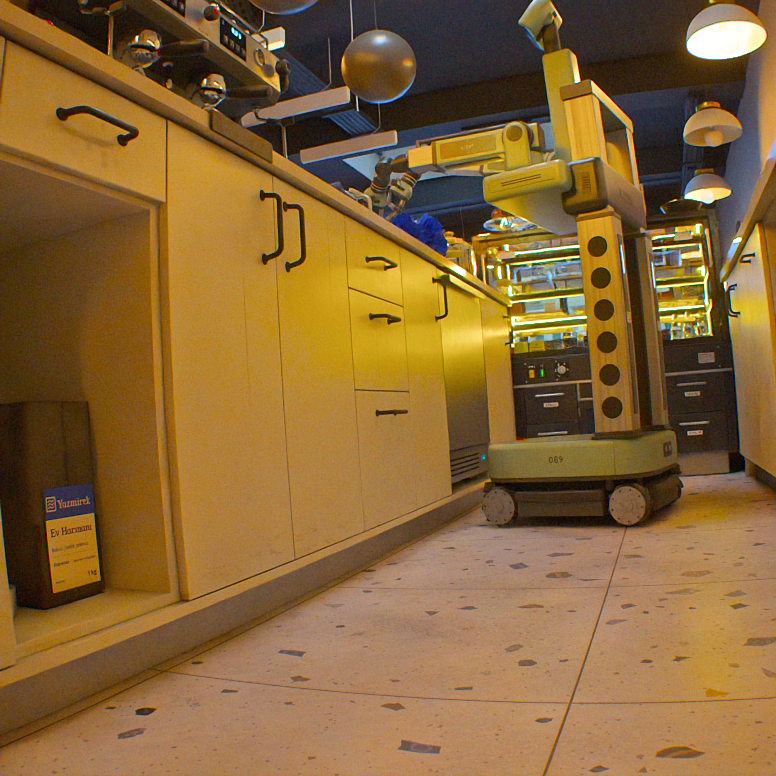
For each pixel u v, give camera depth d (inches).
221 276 49.10
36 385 46.48
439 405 93.81
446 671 39.21
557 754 27.45
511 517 89.97
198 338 46.12
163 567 42.50
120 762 28.17
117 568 43.80
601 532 80.08
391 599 57.28
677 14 192.98
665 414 94.29
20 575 38.33
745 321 98.36
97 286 44.62
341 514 64.06
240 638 47.97
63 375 45.56
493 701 34.12
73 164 35.83
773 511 80.26
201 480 45.20
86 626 35.29
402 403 80.95
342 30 177.38
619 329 82.56
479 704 33.89
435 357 93.82
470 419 107.76
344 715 33.64
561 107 93.17
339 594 60.12
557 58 93.20
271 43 147.39
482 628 47.18
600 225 83.62
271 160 54.08
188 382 44.77
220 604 49.32
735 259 100.27
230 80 68.50
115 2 51.52
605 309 83.49
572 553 69.83
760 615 42.14
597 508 83.28
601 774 25.19
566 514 85.51
